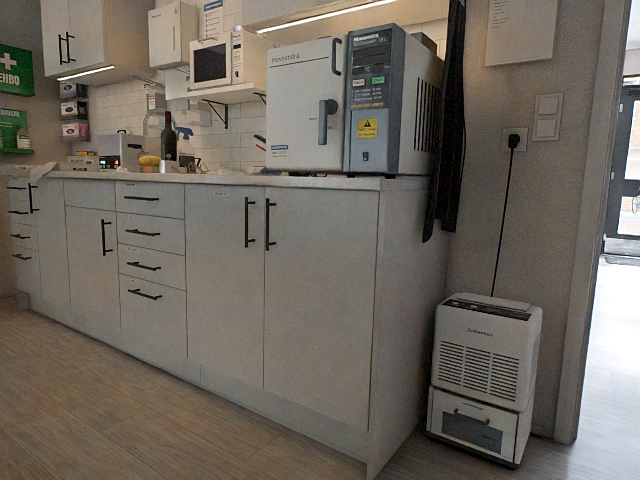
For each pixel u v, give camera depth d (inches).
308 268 50.96
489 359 51.17
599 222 52.67
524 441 52.61
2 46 107.22
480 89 59.02
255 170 79.49
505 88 57.18
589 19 51.08
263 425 59.45
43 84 119.51
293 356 53.85
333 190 47.73
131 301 74.56
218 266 60.31
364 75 44.31
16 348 83.01
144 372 74.42
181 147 81.93
